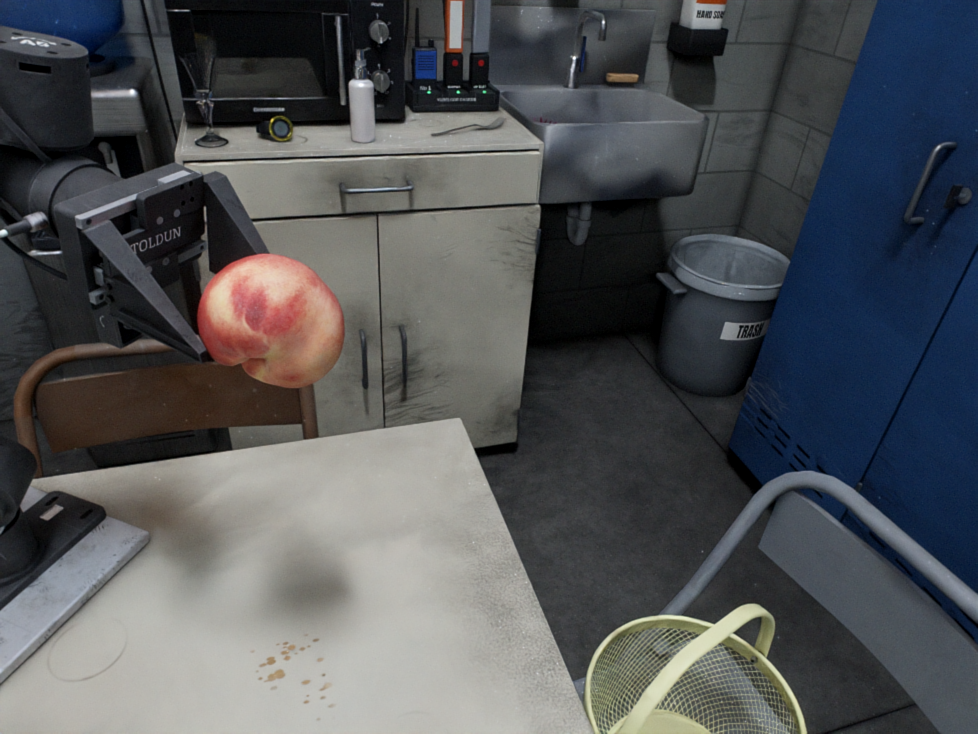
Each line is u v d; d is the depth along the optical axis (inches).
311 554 29.07
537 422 83.85
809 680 57.50
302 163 53.39
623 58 79.33
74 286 17.84
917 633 29.66
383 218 57.60
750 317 82.88
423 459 34.38
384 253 59.40
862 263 56.45
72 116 17.93
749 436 73.37
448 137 58.88
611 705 35.41
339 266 58.83
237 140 54.71
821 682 57.41
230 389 41.14
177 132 70.23
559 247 91.56
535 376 91.96
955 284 48.87
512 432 75.87
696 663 38.35
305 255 57.37
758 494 35.16
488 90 66.74
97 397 39.03
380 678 24.67
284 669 24.74
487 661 25.48
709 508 73.47
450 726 23.40
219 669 24.59
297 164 53.32
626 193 70.77
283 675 24.50
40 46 17.38
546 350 97.48
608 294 98.41
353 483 32.69
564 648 58.59
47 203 17.97
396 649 25.66
